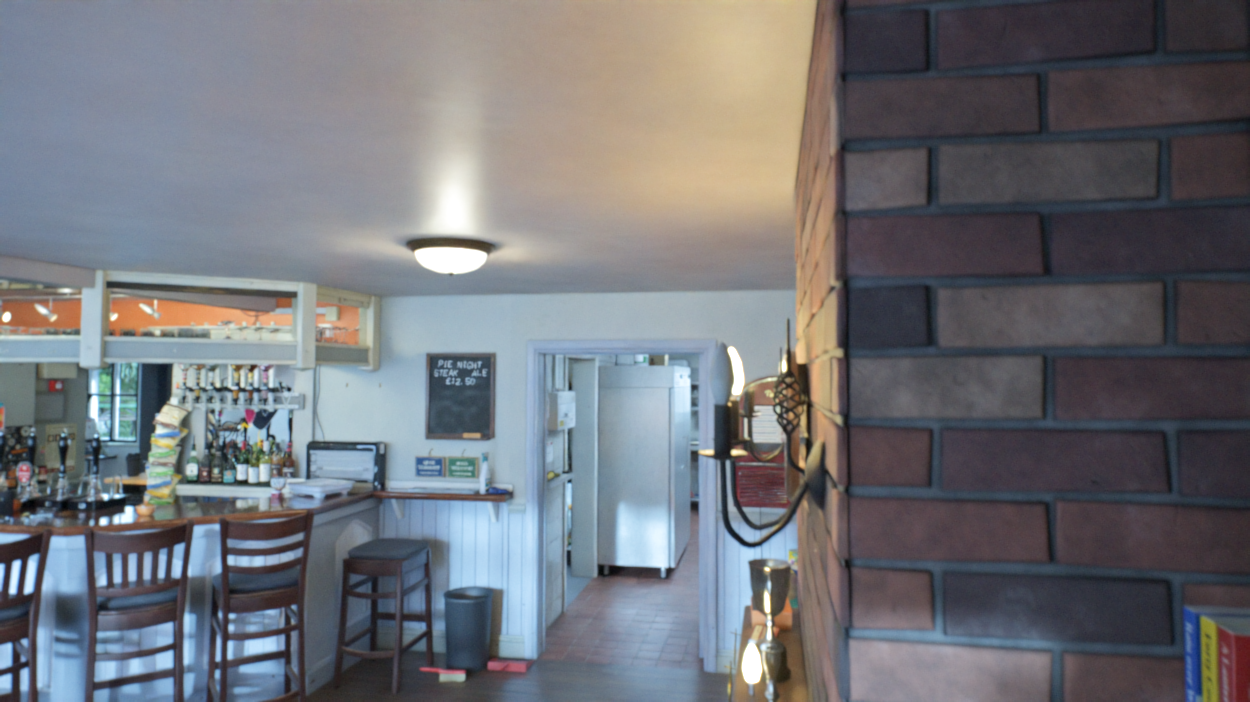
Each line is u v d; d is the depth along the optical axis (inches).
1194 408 31.15
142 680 159.80
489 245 129.42
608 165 81.70
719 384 38.58
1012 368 32.45
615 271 163.76
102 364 164.01
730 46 52.21
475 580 208.70
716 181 88.20
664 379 287.71
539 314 208.41
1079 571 31.89
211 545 171.39
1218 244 31.27
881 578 33.05
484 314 211.25
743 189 91.91
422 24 49.11
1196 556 30.88
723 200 97.67
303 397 217.83
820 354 46.26
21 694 158.42
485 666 197.16
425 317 214.35
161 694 165.51
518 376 208.74
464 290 201.01
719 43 51.74
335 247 134.47
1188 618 28.39
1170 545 31.06
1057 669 31.88
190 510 177.19
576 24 49.03
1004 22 33.08
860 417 33.55
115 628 144.24
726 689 184.70
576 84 59.09
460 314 212.52
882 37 33.94
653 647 213.25
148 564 165.69
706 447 198.27
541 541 209.06
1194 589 30.89
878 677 32.84
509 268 159.80
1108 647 31.57
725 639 195.88
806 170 61.88
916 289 33.26
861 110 33.99
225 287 177.20
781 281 179.76
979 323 32.77
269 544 177.59
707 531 197.42
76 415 273.92
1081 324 32.05
